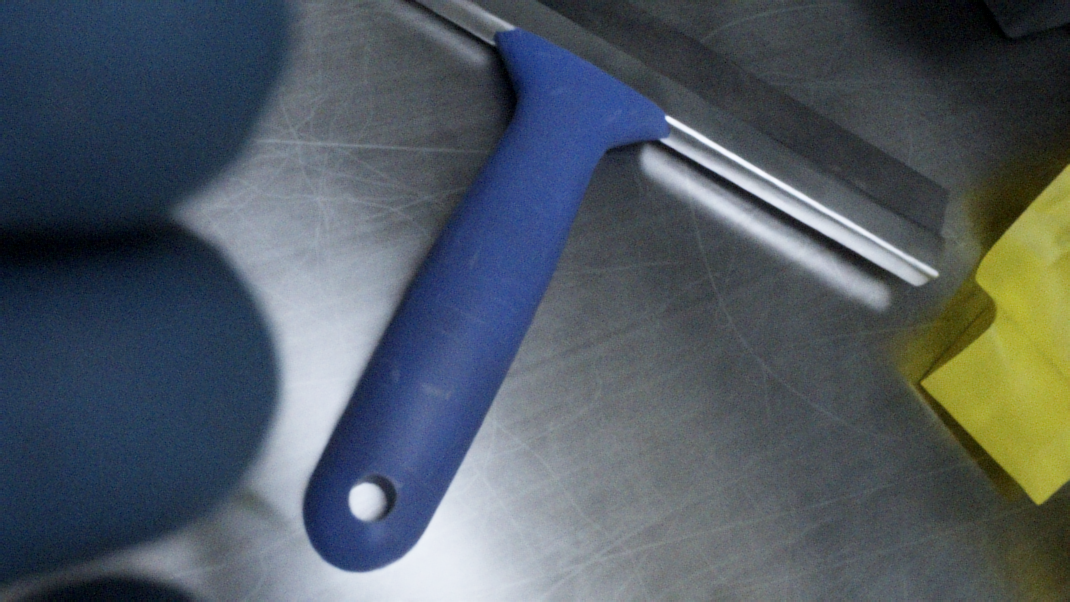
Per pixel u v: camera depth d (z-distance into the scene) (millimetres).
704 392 200
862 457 209
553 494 180
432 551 168
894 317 227
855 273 228
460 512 172
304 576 159
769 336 212
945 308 234
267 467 163
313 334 175
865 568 199
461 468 175
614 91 203
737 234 219
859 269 229
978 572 208
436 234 191
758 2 251
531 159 180
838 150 229
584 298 198
